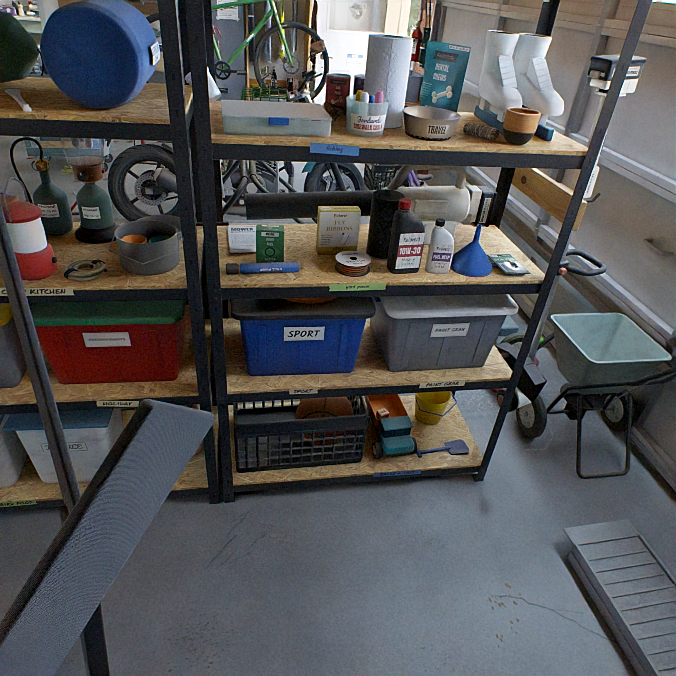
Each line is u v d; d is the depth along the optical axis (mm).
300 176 5316
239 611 1674
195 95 1181
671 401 2259
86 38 1122
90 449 1816
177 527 1907
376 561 1854
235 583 1750
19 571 1728
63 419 1747
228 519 1950
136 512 283
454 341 1801
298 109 1365
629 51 1279
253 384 1740
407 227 1520
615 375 2139
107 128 1197
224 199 3897
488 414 2542
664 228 2266
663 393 2301
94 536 262
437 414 2216
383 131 1433
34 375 446
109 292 1433
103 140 4774
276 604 1702
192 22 1100
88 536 258
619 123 2515
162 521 1923
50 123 1172
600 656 1643
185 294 1474
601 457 2360
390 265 1599
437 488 2144
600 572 1800
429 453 2166
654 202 2317
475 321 1757
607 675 1598
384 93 1415
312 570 1808
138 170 5098
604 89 1423
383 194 1652
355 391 1793
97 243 1626
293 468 2047
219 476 2112
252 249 1663
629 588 1759
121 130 1204
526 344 1786
